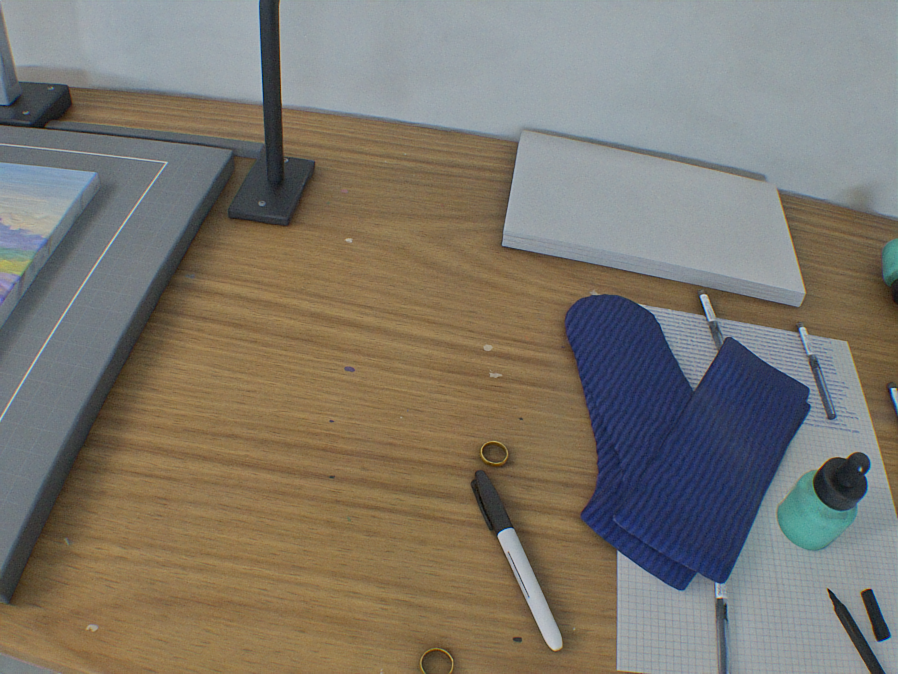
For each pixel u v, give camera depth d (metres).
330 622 0.432
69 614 0.411
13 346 0.517
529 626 0.443
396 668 0.416
